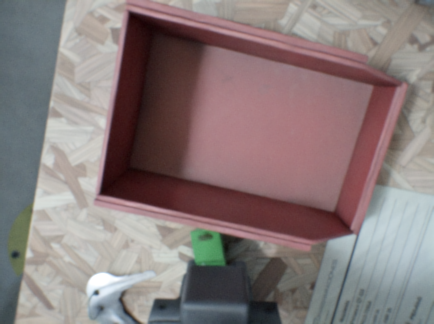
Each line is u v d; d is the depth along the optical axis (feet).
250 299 0.725
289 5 0.805
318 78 0.824
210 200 0.758
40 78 3.353
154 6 0.573
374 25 0.818
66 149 0.869
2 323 2.407
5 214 3.644
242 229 0.662
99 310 0.948
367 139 0.799
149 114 0.835
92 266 0.939
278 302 0.973
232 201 0.787
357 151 0.837
